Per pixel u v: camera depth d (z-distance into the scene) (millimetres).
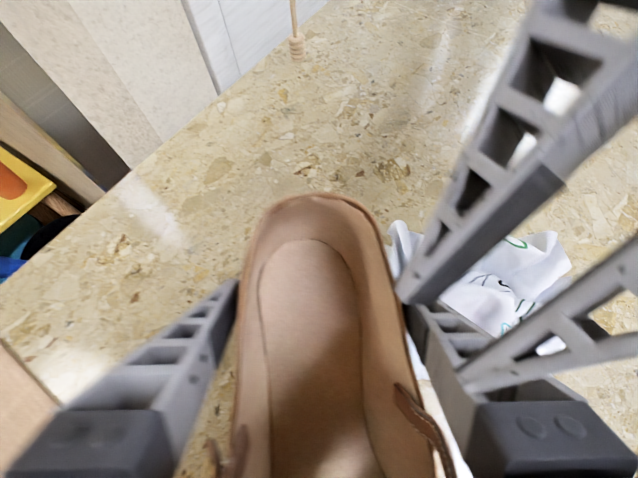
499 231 62
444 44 391
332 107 349
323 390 154
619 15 399
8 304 260
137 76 382
